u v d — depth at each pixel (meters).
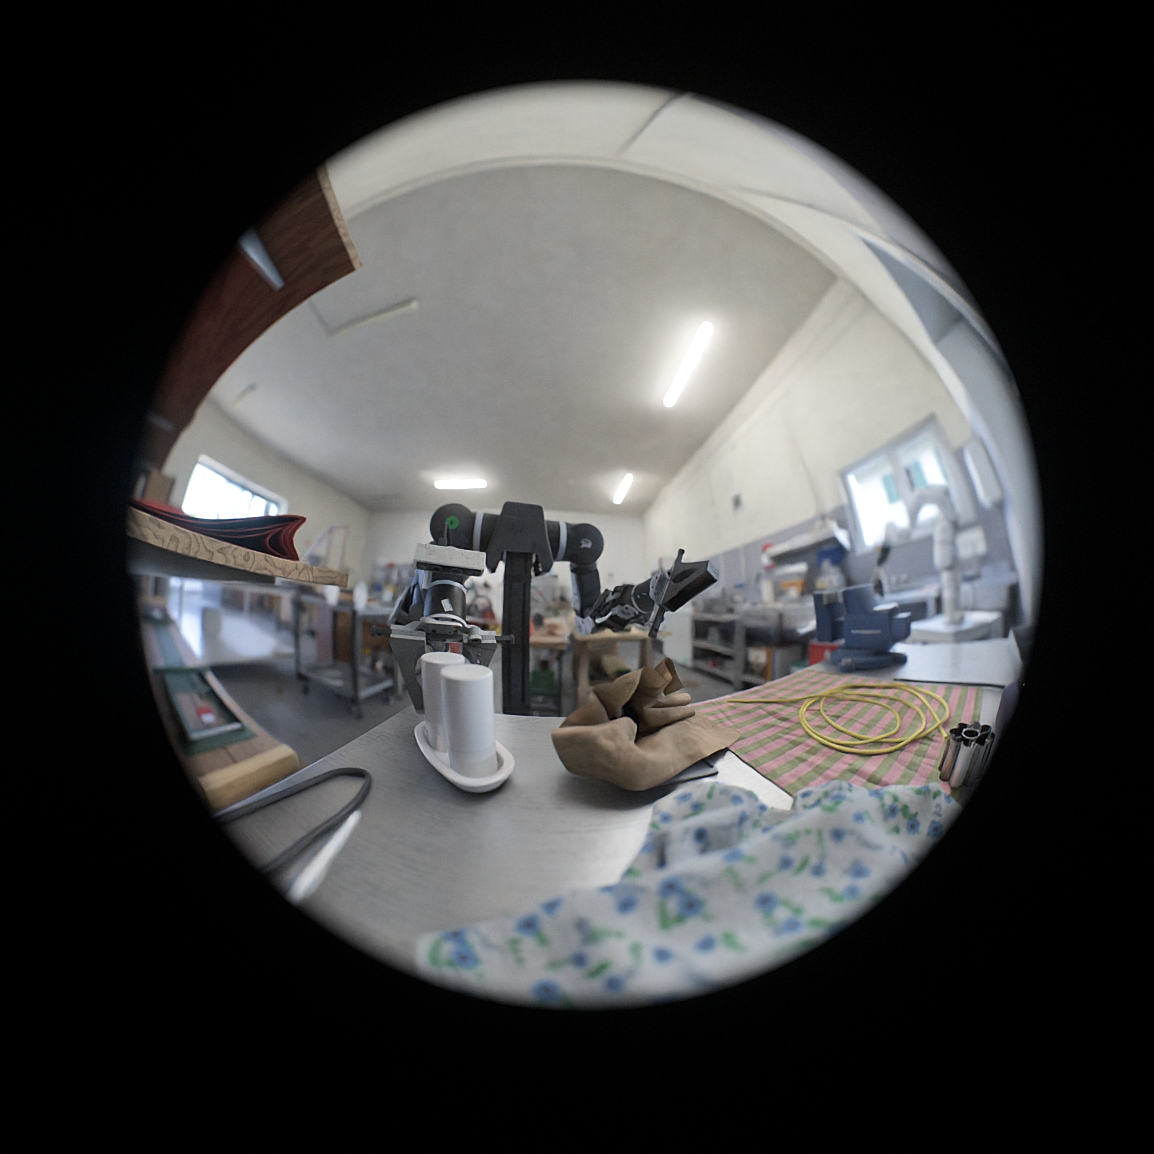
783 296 1.104
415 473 4.663
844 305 0.714
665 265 1.186
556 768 0.166
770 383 2.062
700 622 3.084
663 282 1.359
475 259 1.075
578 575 0.577
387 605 1.725
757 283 1.094
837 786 0.050
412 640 0.210
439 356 2.060
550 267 1.267
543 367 2.457
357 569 6.075
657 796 0.122
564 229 0.917
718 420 3.182
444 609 0.244
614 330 1.957
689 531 4.478
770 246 0.688
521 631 0.481
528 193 0.570
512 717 0.265
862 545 1.235
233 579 0.100
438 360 2.113
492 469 4.812
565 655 4.136
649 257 1.135
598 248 1.093
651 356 2.255
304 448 2.818
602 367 2.469
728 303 1.410
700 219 0.687
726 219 0.613
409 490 5.454
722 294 1.336
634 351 2.210
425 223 0.593
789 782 0.092
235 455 1.425
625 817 0.104
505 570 0.490
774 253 0.734
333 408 2.248
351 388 2.056
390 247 0.665
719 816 0.070
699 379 2.485
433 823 0.075
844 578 1.275
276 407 1.602
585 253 1.143
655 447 4.071
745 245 0.781
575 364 2.429
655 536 6.320
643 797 0.123
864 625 0.248
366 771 0.092
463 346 2.005
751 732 0.183
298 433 2.377
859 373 0.914
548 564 0.502
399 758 0.129
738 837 0.058
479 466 4.659
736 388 2.495
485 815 0.096
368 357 1.724
